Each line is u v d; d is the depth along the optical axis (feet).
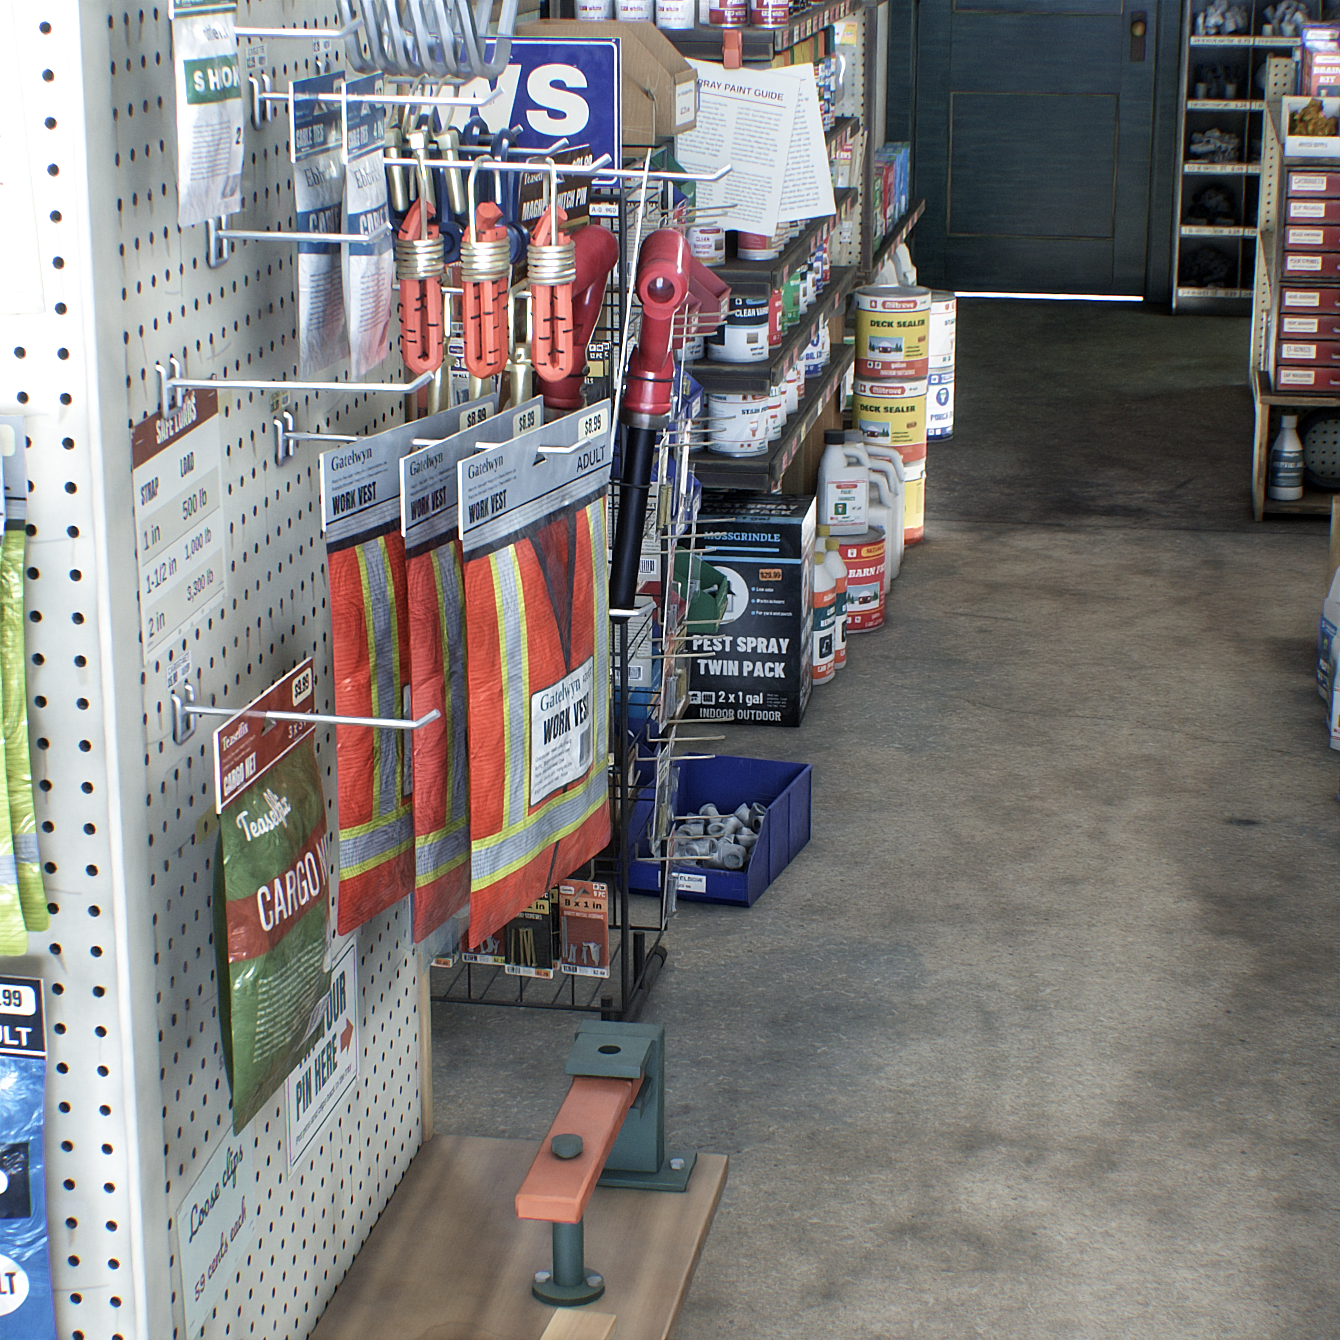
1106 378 29.008
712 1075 12.741
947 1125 12.251
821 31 19.407
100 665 5.579
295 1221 7.017
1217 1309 10.728
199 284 6.001
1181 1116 12.340
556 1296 7.320
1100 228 33.629
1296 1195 11.626
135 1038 5.791
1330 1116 12.342
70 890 5.716
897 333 21.667
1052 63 33.185
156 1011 5.908
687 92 15.666
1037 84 33.274
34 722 5.633
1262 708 18.089
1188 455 25.429
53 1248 5.939
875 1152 12.000
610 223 12.661
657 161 16.476
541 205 7.300
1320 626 18.317
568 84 11.528
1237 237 32.389
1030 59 33.213
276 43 6.436
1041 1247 11.196
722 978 13.818
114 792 5.631
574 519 6.680
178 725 5.967
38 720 5.631
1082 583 21.092
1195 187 33.254
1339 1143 12.088
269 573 6.577
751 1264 11.060
